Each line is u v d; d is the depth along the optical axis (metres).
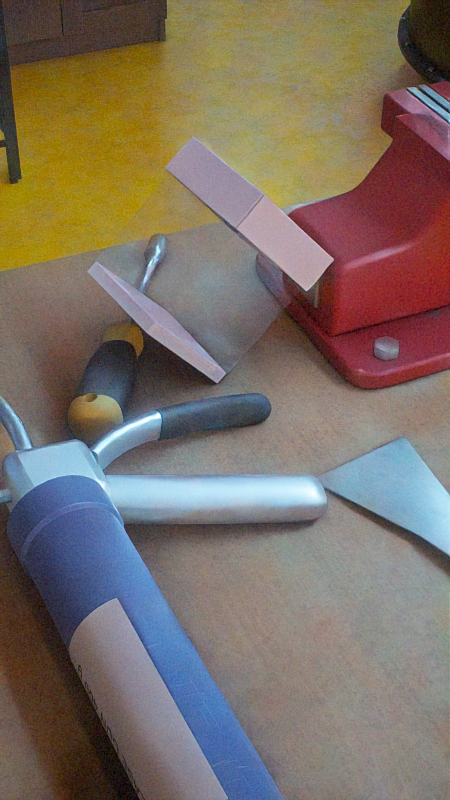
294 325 0.848
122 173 2.832
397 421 0.770
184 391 0.791
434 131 0.804
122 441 0.716
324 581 0.666
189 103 3.113
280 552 0.682
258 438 0.756
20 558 0.635
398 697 0.607
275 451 0.747
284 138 2.972
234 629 0.639
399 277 0.804
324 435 0.759
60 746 0.583
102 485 0.662
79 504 0.630
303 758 0.580
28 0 3.154
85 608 0.584
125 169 2.847
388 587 0.663
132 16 3.301
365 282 0.793
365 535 0.693
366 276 0.791
